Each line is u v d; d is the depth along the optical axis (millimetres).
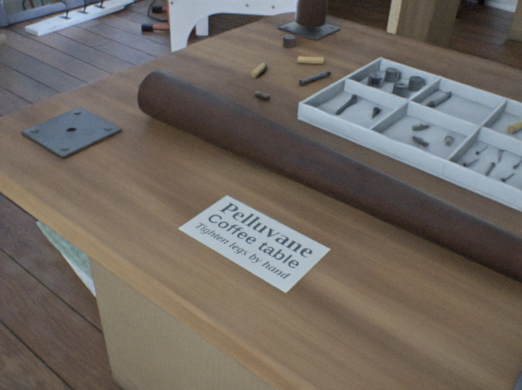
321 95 508
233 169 420
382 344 288
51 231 862
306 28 696
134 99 510
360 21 1958
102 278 560
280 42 657
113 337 615
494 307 314
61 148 424
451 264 343
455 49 1774
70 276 834
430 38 948
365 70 564
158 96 450
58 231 372
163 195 387
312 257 341
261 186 403
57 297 797
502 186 395
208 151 440
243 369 458
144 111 470
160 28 1746
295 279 324
